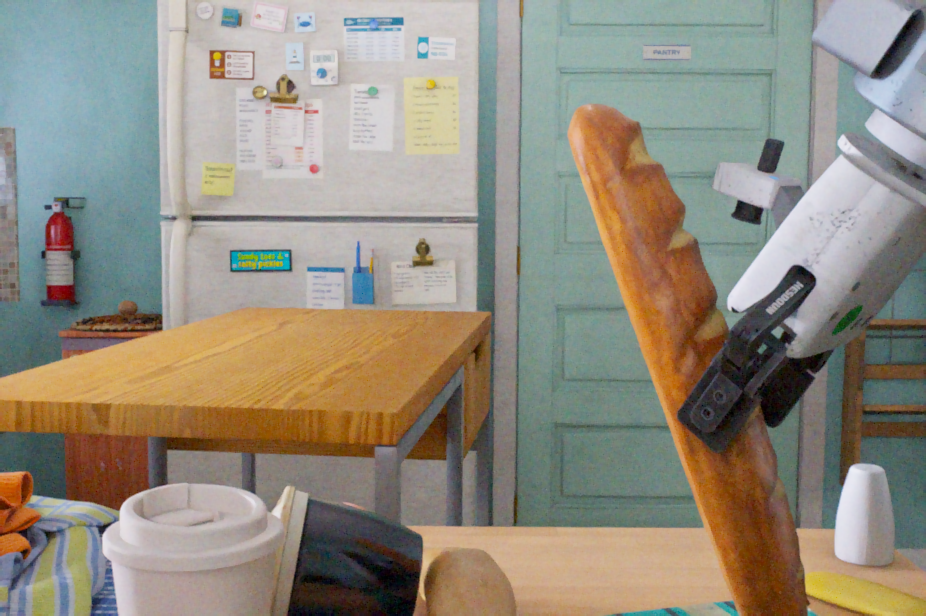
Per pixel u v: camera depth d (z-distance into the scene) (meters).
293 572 0.664
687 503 3.457
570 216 3.369
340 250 2.521
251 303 2.532
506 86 3.311
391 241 2.519
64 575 0.745
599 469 3.438
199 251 2.521
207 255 2.522
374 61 2.483
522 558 0.882
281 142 2.496
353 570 0.673
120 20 3.311
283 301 2.531
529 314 3.389
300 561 0.667
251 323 1.857
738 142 3.342
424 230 2.516
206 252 2.521
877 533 0.865
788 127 3.338
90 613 0.710
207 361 1.400
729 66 3.322
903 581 0.833
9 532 0.836
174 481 2.568
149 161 3.348
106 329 2.582
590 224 3.371
